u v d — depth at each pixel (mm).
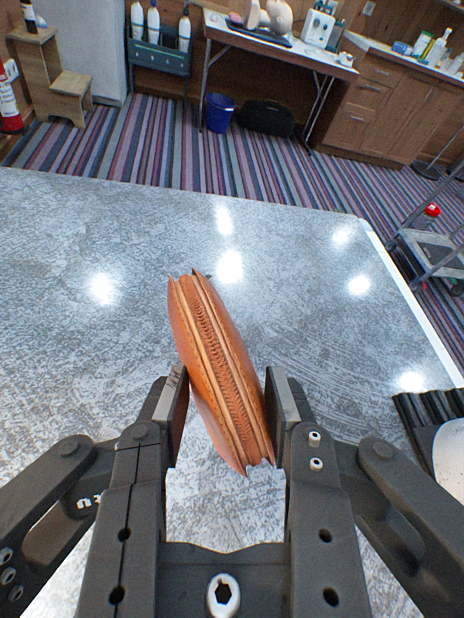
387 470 67
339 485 64
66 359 285
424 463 305
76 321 312
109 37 1935
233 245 453
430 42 2448
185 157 2137
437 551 54
